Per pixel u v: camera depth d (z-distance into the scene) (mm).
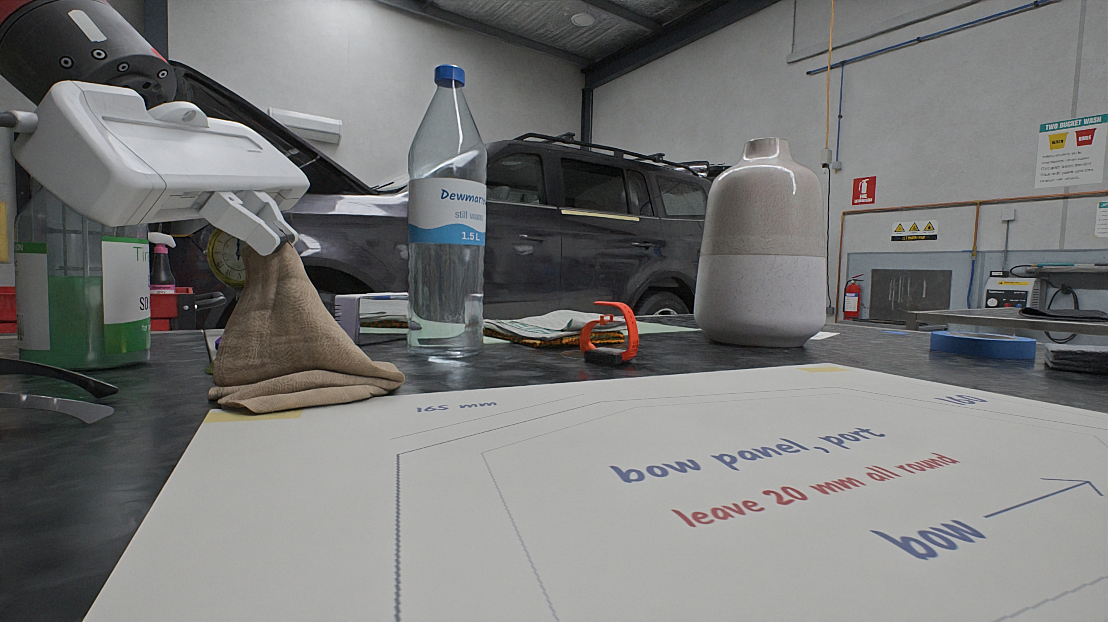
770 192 717
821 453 283
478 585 155
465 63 8276
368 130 7494
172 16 6127
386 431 299
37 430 293
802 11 6350
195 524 186
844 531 195
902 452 289
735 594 154
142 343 489
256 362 377
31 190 5548
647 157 4658
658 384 452
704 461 266
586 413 351
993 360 679
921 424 348
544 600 149
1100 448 306
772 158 749
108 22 343
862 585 161
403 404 360
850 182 5921
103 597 145
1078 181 4408
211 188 341
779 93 6610
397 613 141
